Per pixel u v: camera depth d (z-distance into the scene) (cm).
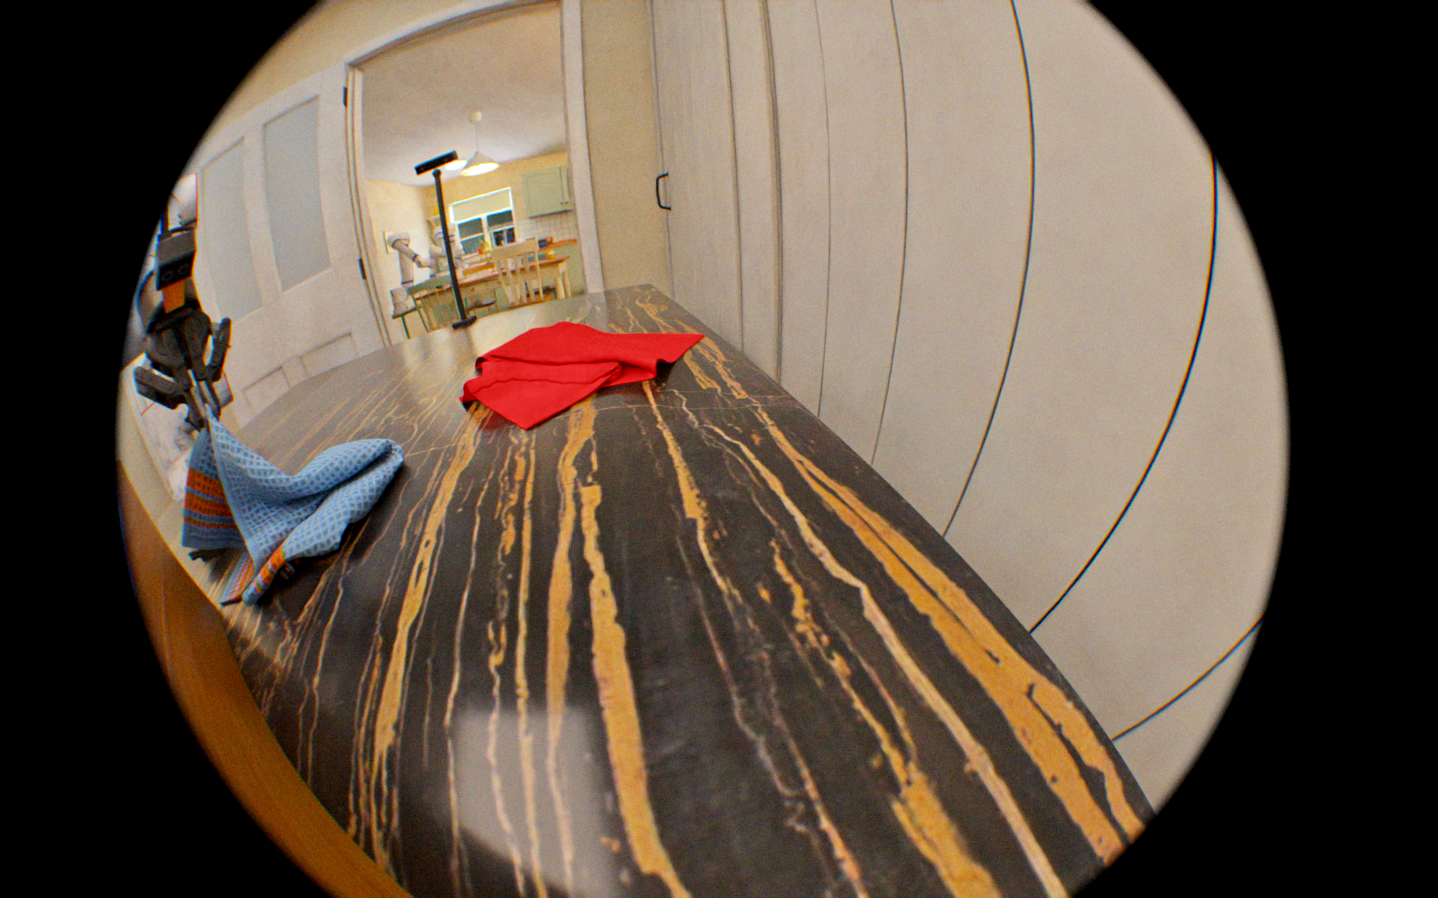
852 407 41.9
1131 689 9.0
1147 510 10.4
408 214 356.3
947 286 23.9
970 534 26.2
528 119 270.6
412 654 12.6
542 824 7.4
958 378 25.3
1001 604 13.3
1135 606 10.5
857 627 14.0
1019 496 20.8
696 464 25.1
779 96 35.4
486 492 23.5
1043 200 13.1
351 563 17.1
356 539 19.0
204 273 40.6
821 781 8.8
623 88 92.8
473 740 9.8
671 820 8.0
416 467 26.7
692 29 50.6
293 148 48.2
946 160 18.9
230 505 13.5
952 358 25.5
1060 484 17.1
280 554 13.7
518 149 366.8
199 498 10.3
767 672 12.8
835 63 23.8
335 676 10.3
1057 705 8.1
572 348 44.4
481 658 13.1
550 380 37.2
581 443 28.3
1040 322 16.7
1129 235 8.4
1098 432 13.8
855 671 12.3
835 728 10.4
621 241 126.0
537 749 10.0
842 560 17.3
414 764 8.1
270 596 13.0
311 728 7.3
